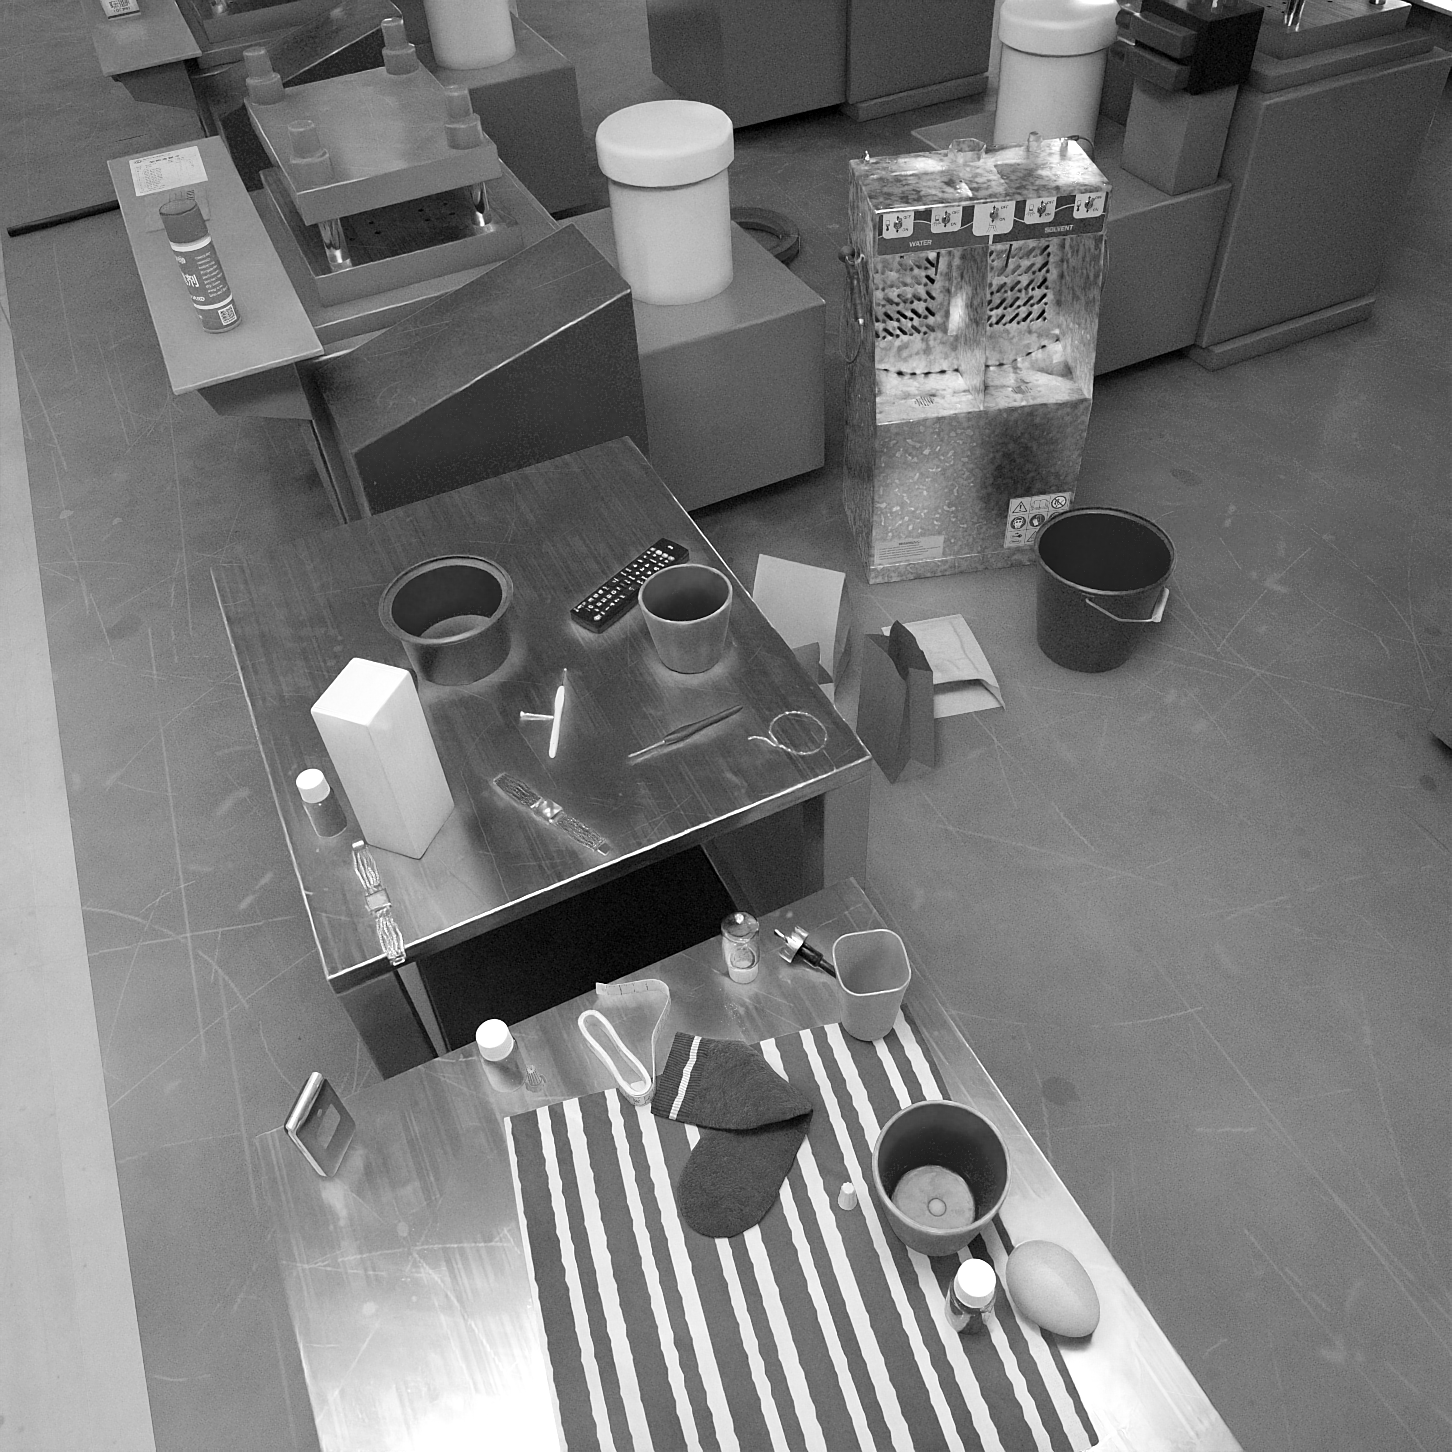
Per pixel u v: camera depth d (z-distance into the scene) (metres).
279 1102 1.969
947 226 2.243
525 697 1.445
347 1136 1.065
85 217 4.357
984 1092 1.079
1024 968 2.068
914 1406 0.910
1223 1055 1.940
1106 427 3.131
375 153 2.207
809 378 2.770
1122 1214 1.779
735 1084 1.068
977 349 2.450
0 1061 2.043
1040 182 2.251
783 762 1.355
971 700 2.498
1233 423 3.116
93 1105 1.979
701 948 1.196
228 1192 1.870
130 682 2.666
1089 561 2.587
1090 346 2.439
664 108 2.552
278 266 2.246
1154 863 2.200
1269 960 2.052
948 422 2.465
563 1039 1.136
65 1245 1.824
